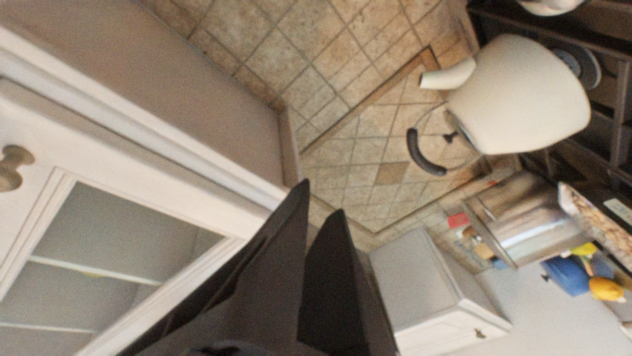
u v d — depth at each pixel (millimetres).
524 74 331
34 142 220
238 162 308
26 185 249
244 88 557
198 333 62
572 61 359
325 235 137
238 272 90
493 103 360
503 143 385
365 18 487
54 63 201
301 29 484
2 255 314
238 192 325
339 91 588
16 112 200
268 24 470
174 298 475
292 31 484
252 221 344
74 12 293
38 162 232
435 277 935
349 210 921
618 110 291
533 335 1305
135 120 245
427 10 492
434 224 1081
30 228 291
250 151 411
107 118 233
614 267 761
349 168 769
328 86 573
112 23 334
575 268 1129
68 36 266
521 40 342
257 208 340
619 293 806
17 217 275
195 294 105
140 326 552
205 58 504
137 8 404
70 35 268
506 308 1426
